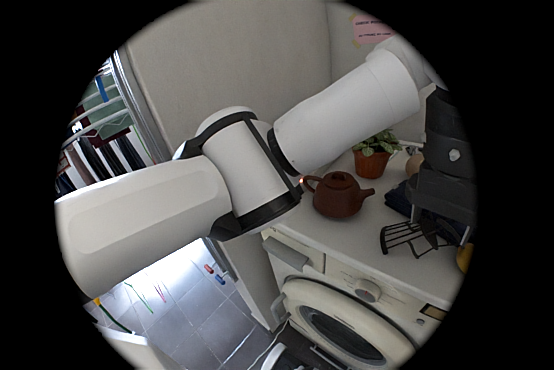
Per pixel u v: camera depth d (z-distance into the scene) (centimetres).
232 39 36.4
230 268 62.7
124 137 138.4
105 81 73.8
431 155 18.3
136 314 130.7
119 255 12.3
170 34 27.6
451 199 19.9
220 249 56.4
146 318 127.3
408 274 27.9
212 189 17.4
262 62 44.2
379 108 14.5
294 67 53.2
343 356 62.0
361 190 37.8
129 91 29.9
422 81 17.0
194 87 34.5
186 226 15.9
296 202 19.8
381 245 32.6
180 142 36.0
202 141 18.9
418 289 25.7
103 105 64.6
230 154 18.1
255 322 115.2
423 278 26.7
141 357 5.8
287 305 66.1
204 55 33.6
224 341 108.7
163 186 15.0
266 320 94.2
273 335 107.2
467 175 15.4
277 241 50.0
